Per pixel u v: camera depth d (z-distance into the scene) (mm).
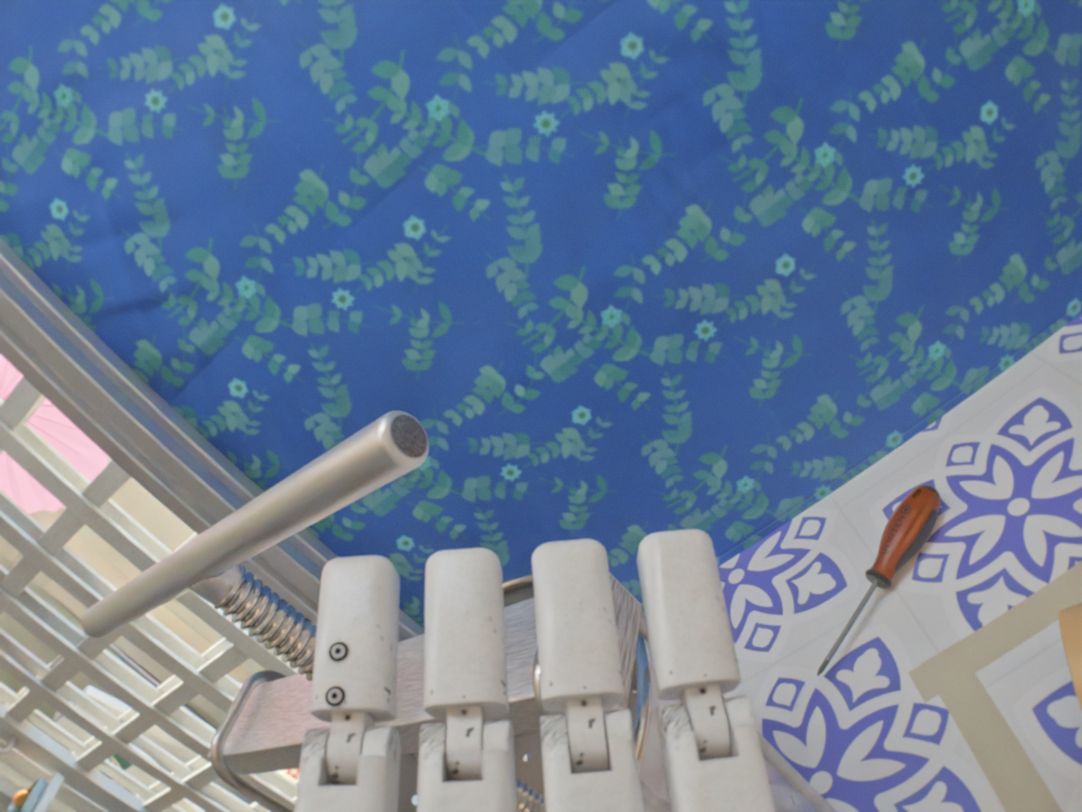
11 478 1023
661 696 118
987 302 456
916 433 499
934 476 460
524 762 396
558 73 392
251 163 408
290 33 377
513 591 349
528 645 213
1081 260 443
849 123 405
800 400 485
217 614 792
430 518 520
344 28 377
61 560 798
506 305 451
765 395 483
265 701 309
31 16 361
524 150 410
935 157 414
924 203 426
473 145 408
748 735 105
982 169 416
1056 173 417
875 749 351
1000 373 480
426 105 398
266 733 284
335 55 383
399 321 454
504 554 535
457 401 479
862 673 392
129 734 896
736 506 522
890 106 400
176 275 436
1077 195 423
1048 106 398
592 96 398
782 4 375
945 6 373
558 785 102
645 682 238
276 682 317
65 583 771
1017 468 414
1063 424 410
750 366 473
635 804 99
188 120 395
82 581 776
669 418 489
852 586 444
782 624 461
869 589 416
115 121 393
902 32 381
